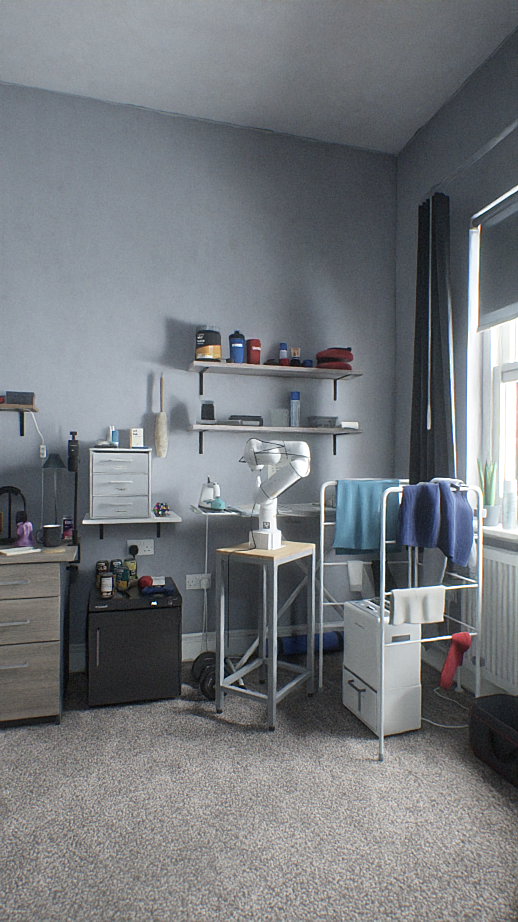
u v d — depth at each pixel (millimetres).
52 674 2209
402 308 3243
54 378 2773
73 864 1465
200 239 2978
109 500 2512
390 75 2633
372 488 2572
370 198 3265
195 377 2977
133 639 2401
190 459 2973
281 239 3109
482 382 2673
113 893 1368
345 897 1360
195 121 2965
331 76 2642
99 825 1622
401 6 2234
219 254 3009
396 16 2284
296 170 3131
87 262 2813
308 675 2475
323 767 1937
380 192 3284
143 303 2895
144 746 2072
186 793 1781
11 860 1478
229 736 2151
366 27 2343
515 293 2384
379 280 3287
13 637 2167
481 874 1439
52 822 1634
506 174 2395
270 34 2385
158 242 2914
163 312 2925
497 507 2384
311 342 3166
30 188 2734
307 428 2926
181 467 2959
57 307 2774
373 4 2225
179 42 2434
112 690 2378
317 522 3186
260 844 1546
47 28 2359
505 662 2243
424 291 2638
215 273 3003
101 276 2834
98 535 2840
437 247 2528
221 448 3021
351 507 2571
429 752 2042
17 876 1422
